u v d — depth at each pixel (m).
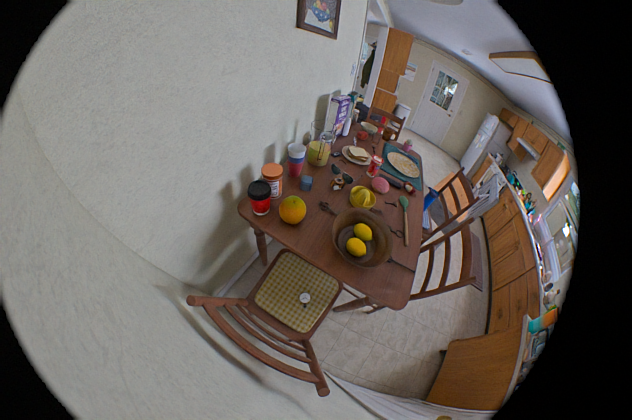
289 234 0.615
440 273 1.174
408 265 0.533
